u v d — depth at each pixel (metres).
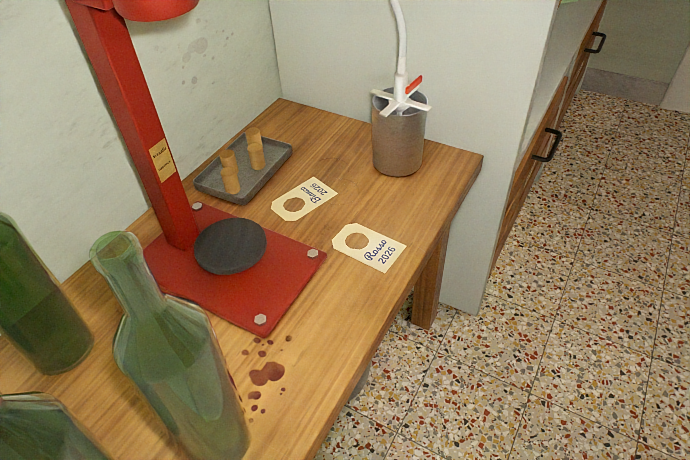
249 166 0.844
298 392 0.565
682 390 1.013
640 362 1.059
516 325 1.134
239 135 0.914
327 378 0.575
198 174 0.842
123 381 0.584
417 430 0.980
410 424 0.989
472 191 0.923
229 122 0.899
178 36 0.734
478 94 0.791
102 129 0.673
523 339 1.109
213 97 0.842
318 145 0.883
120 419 0.552
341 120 0.934
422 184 0.800
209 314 0.644
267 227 0.748
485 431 0.973
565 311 1.155
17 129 0.575
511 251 1.287
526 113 0.771
